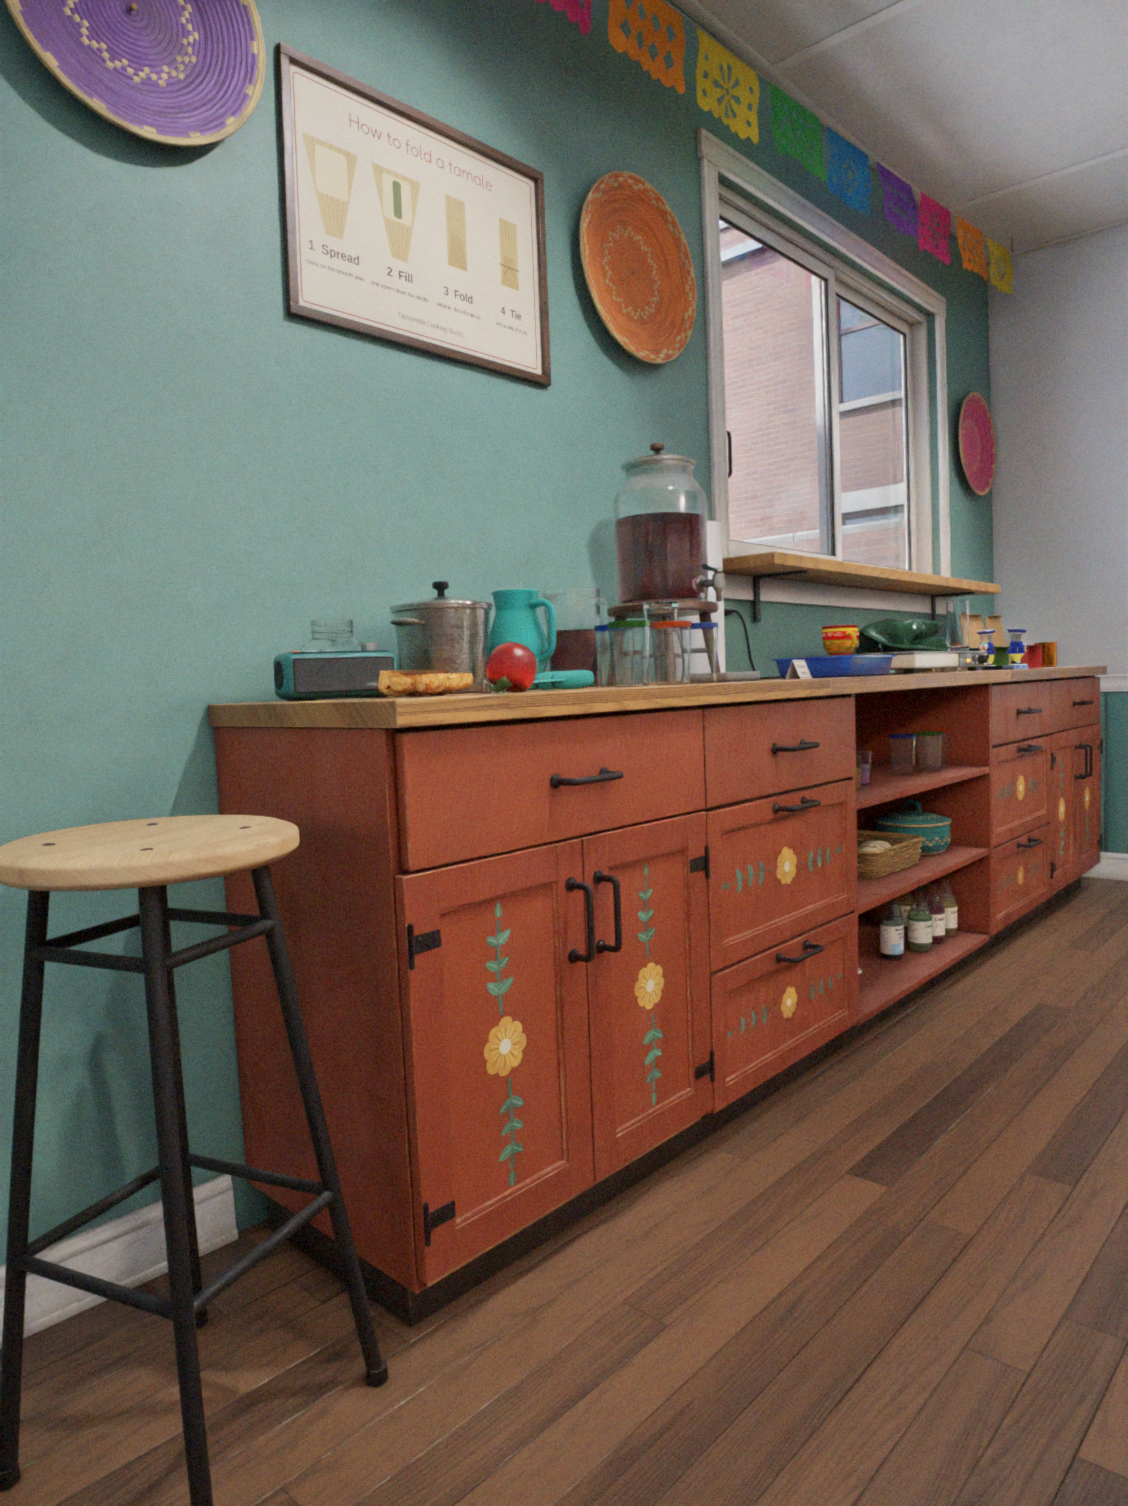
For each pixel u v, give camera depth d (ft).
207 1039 4.974
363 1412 3.778
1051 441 12.765
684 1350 4.082
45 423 4.319
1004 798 9.421
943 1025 7.741
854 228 10.152
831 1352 4.023
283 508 5.236
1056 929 10.383
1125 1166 5.400
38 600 4.322
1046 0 7.748
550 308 6.740
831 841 6.741
